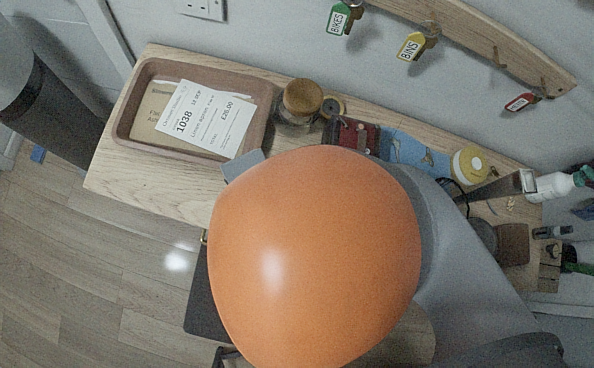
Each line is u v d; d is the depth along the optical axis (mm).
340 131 429
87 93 1020
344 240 110
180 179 449
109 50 515
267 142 493
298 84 423
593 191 619
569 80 308
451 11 290
